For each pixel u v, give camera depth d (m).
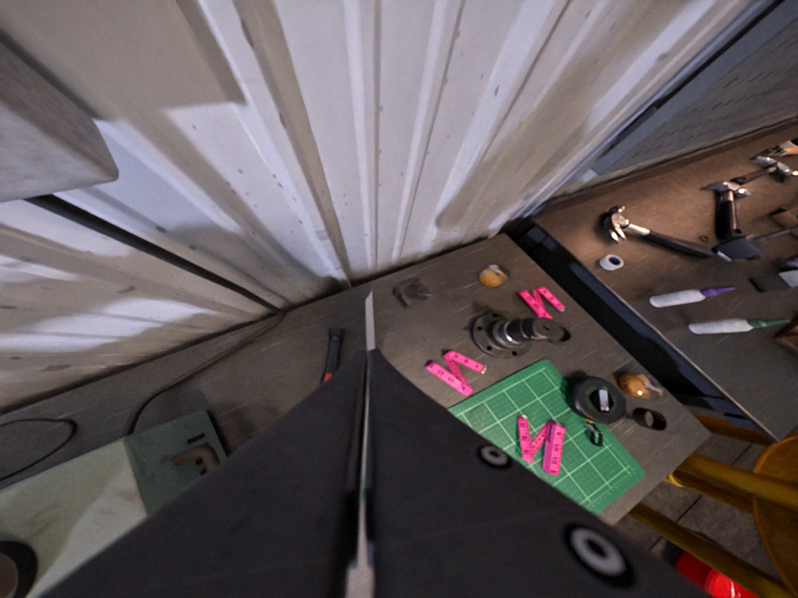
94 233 0.178
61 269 0.180
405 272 0.482
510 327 0.375
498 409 0.395
